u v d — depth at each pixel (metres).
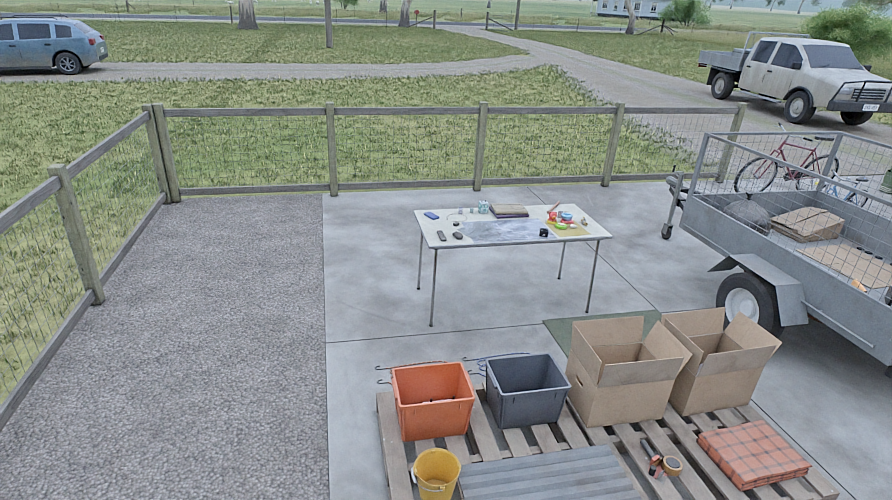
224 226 5.726
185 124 9.745
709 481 2.847
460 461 2.765
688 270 5.168
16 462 2.814
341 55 21.390
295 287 4.608
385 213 6.221
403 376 3.007
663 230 5.812
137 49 21.177
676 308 4.512
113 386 3.388
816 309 3.505
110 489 2.691
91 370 3.519
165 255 5.063
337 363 3.688
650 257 5.402
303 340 3.916
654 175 7.509
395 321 4.186
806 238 4.646
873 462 3.022
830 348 4.048
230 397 3.341
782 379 3.689
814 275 3.546
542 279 4.897
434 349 3.874
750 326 3.229
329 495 2.723
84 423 3.090
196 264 4.922
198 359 3.670
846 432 3.237
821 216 4.793
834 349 4.038
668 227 5.772
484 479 2.646
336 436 3.081
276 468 2.858
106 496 2.653
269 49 21.890
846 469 2.971
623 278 4.985
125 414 3.171
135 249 5.155
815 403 3.472
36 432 3.011
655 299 4.638
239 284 4.620
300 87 14.050
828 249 4.543
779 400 3.489
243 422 3.153
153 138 5.863
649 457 2.829
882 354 3.115
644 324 4.259
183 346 3.796
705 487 2.660
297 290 4.564
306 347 3.841
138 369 3.548
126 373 3.507
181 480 2.761
